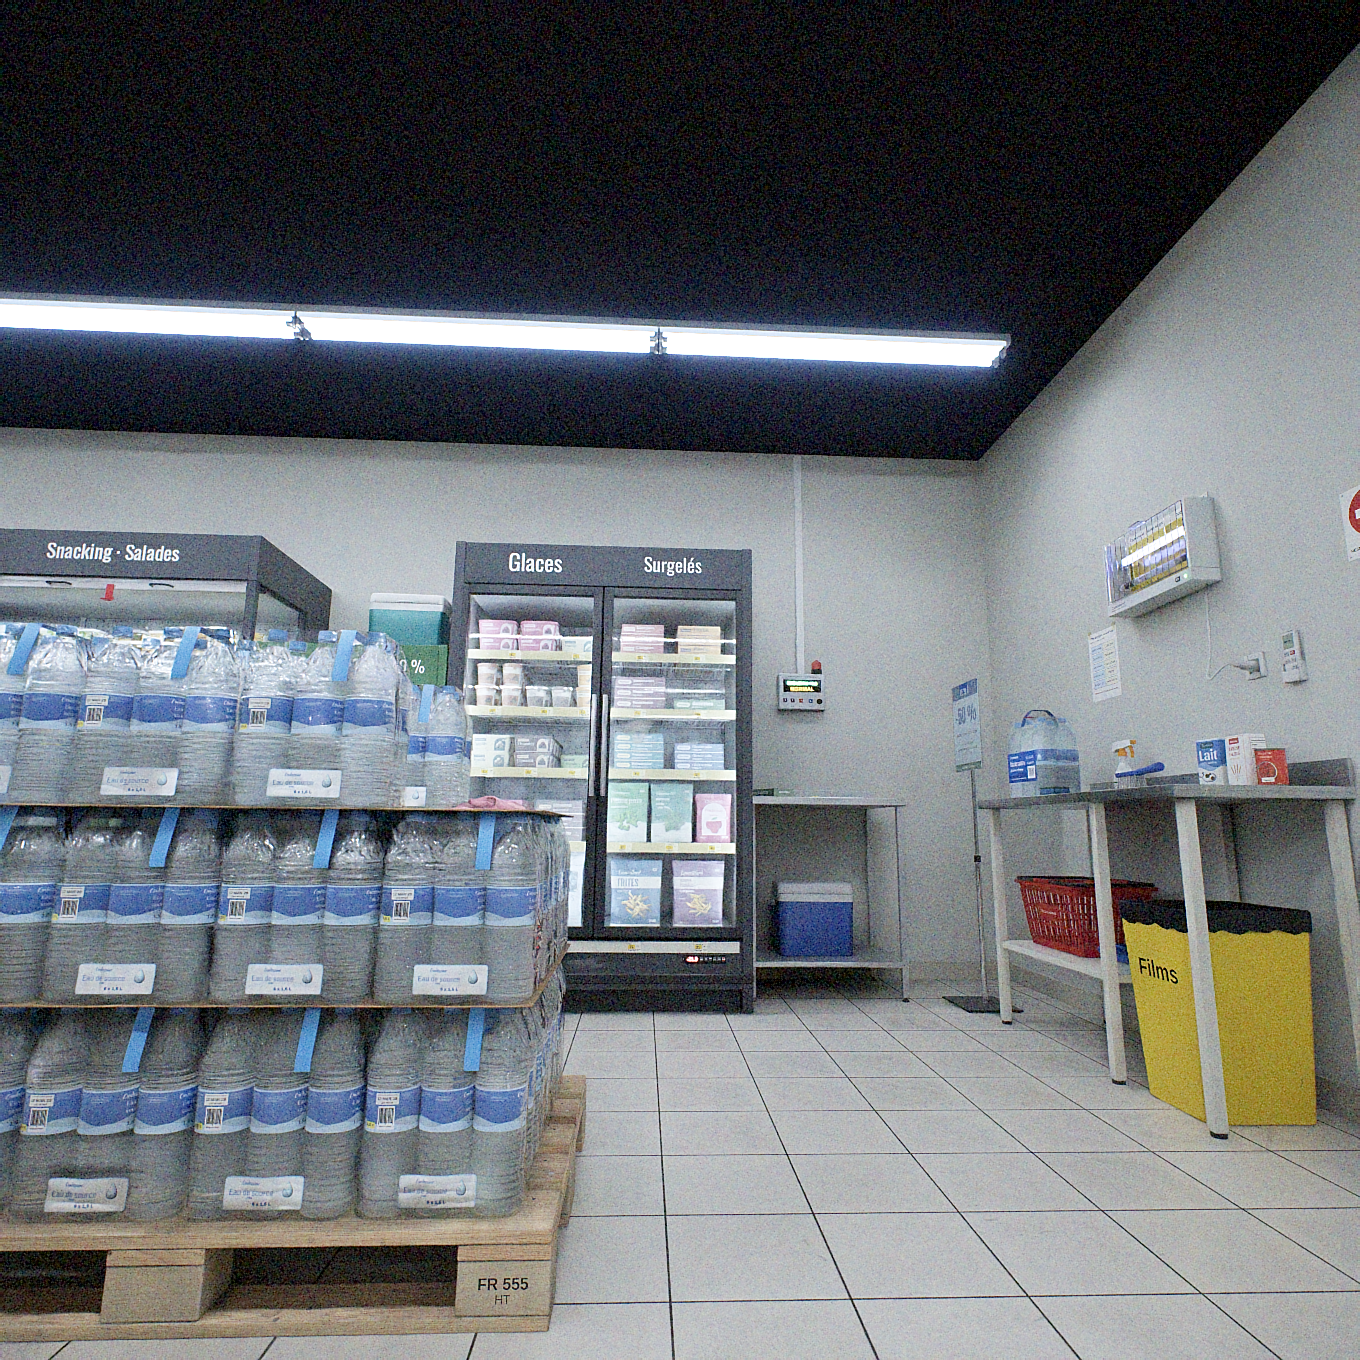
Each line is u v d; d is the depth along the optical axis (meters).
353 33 2.248
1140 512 3.196
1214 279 2.802
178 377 3.989
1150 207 2.838
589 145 2.607
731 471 4.695
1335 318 2.303
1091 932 2.880
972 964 4.243
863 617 4.574
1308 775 2.344
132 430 4.533
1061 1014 3.434
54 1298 1.265
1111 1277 1.400
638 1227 1.556
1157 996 2.337
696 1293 1.337
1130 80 2.361
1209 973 2.117
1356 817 2.201
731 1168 1.832
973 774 3.772
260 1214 1.269
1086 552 3.583
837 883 3.880
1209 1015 2.097
